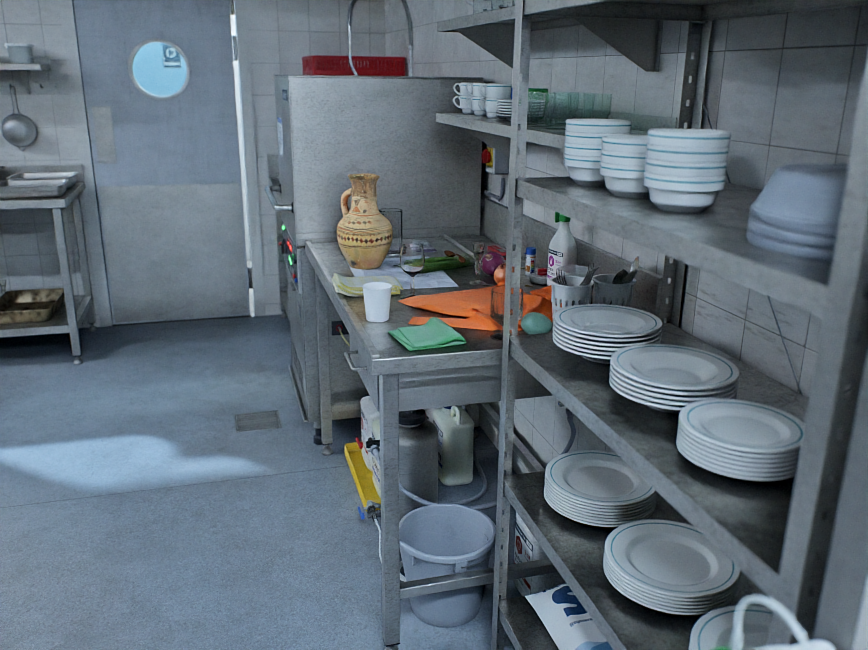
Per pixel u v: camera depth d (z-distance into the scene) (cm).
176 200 467.5
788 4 143.7
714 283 174.1
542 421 277.1
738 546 100.9
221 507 280.7
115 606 228.1
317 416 321.8
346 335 314.6
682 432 120.2
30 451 320.3
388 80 289.8
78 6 423.9
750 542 100.6
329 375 309.9
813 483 86.1
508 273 173.0
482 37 261.6
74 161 446.2
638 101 199.2
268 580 240.6
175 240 474.2
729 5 159.8
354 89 287.4
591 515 165.5
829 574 85.1
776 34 149.4
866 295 79.9
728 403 127.9
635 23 185.3
